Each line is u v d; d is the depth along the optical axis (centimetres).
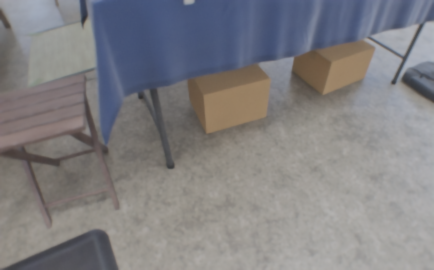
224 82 114.1
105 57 62.6
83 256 85.6
